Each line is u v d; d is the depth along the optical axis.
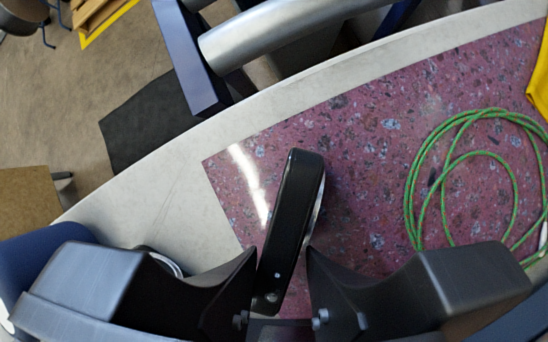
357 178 0.166
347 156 0.165
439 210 0.159
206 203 0.186
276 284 0.115
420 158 0.155
